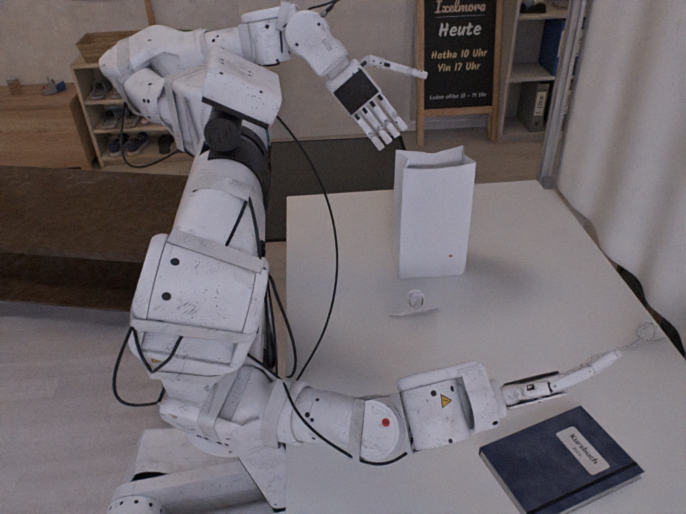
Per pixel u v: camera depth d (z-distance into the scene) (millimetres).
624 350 1107
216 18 3442
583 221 2974
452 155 1221
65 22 3387
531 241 1412
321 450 941
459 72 3571
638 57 1211
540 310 1206
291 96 3725
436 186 1158
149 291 610
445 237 1246
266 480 1184
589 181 1457
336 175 3439
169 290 617
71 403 2078
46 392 2123
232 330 649
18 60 3489
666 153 1135
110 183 2500
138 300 613
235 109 718
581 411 969
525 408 1000
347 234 1457
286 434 811
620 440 943
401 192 1223
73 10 3353
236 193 695
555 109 1510
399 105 3822
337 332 1166
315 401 810
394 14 3483
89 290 2347
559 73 1462
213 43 1096
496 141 3762
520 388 731
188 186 726
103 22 3403
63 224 2236
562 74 1456
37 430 1985
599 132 1390
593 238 2499
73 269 2467
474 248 1394
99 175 2564
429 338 1146
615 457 897
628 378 1050
